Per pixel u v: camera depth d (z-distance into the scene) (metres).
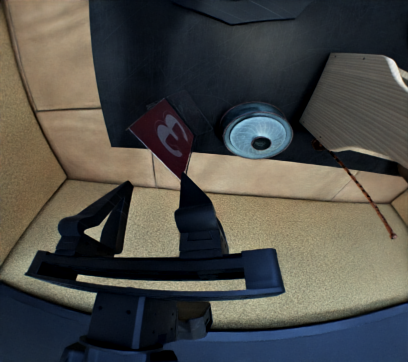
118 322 0.060
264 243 0.671
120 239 0.138
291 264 0.593
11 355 0.247
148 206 0.801
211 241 0.084
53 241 0.594
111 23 0.175
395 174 0.359
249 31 0.182
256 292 0.058
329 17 0.142
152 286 0.510
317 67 0.210
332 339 0.386
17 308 0.404
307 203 0.875
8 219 0.515
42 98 0.546
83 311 0.412
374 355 0.289
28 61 0.417
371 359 0.278
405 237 0.663
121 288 0.060
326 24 0.152
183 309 0.128
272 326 0.407
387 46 0.151
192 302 0.146
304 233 0.714
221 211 0.803
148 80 0.255
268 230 0.725
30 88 0.507
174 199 0.850
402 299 0.405
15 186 0.552
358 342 0.351
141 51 0.215
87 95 0.546
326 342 0.380
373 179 0.759
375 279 0.501
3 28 0.277
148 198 0.844
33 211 0.653
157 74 0.246
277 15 0.151
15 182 0.551
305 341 0.397
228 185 0.874
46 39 0.363
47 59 0.424
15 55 0.388
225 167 0.787
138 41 0.202
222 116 0.283
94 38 0.193
